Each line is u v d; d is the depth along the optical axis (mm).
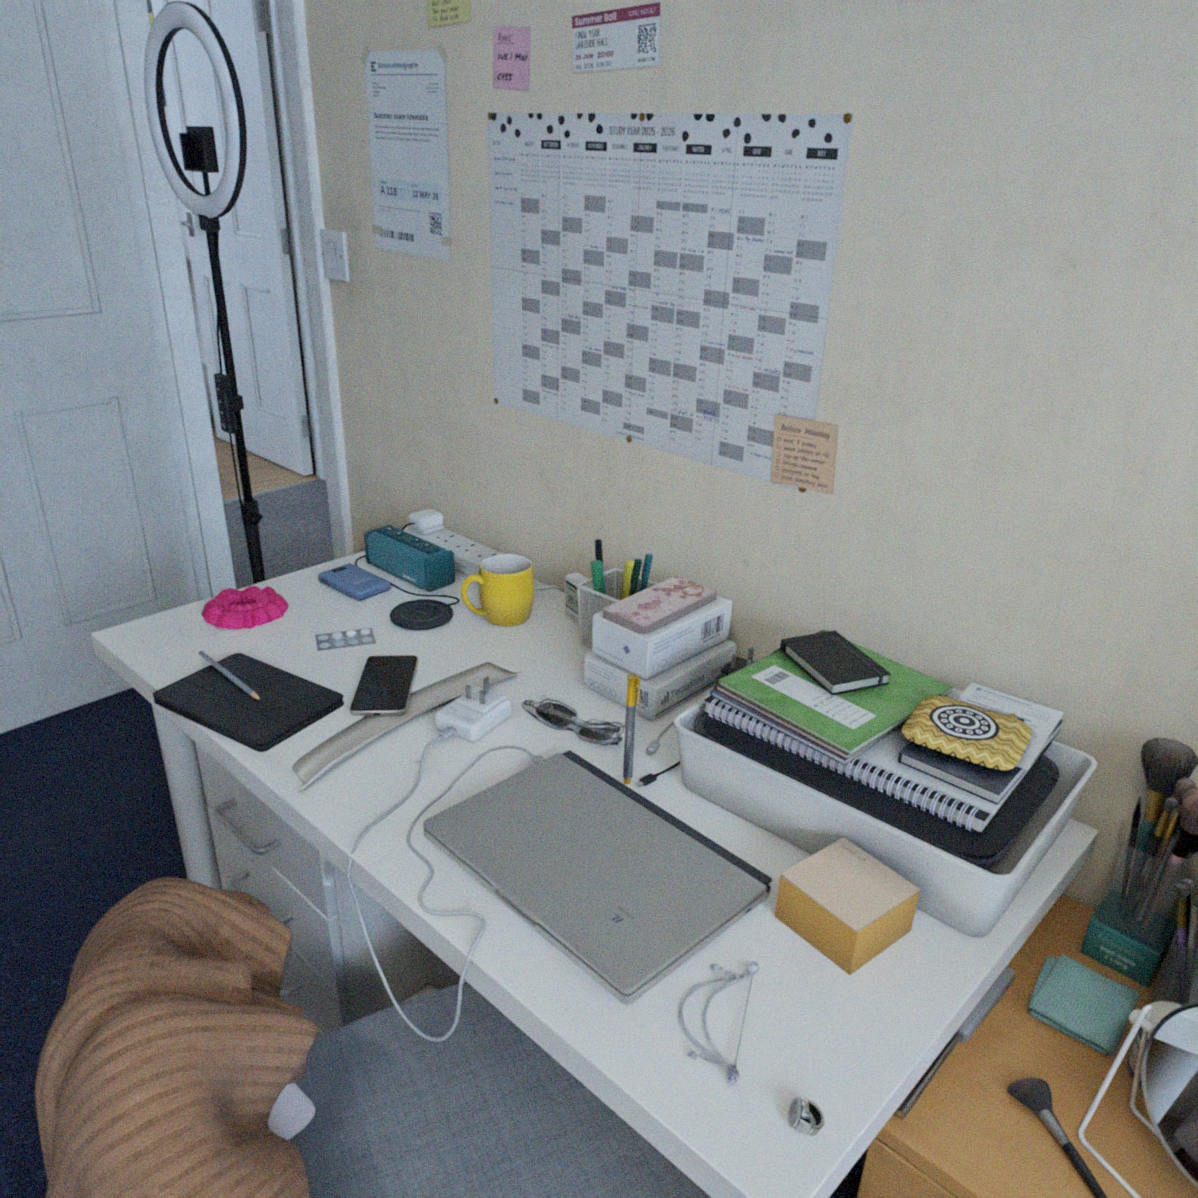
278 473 4387
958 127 953
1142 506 939
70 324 2257
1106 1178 794
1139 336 897
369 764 1117
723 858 959
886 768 944
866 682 1043
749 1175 683
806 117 1059
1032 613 1048
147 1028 692
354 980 1367
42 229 2166
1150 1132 832
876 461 1125
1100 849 1075
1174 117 829
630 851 964
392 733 1177
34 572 2375
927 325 1034
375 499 1921
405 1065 1073
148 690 1277
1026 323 964
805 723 982
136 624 1417
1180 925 885
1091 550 985
